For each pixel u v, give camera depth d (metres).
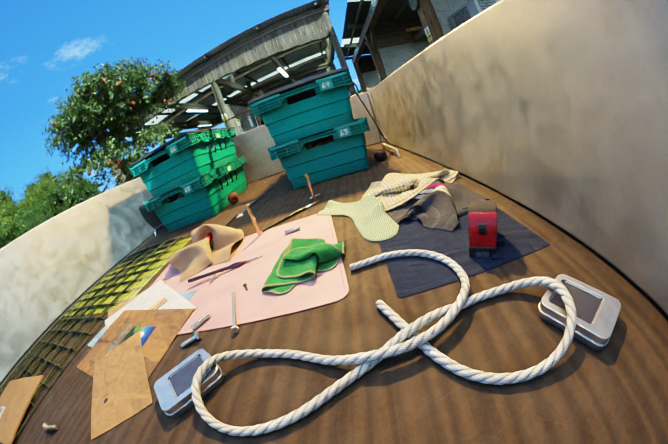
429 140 0.731
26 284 0.455
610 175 0.135
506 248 0.276
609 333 0.092
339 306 0.306
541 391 0.110
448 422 0.131
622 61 0.064
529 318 0.175
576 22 0.094
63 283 0.628
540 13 0.135
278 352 0.250
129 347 0.322
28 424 0.127
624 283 0.122
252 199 1.125
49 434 0.129
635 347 0.068
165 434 0.171
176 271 0.598
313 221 0.607
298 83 0.800
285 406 0.193
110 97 2.298
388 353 0.197
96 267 0.820
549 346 0.138
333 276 0.369
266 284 0.387
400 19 4.934
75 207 0.760
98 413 0.190
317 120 0.881
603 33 0.068
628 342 0.078
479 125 0.410
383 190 0.566
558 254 0.219
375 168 0.918
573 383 0.096
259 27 3.796
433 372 0.179
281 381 0.222
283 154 0.924
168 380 0.230
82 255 0.758
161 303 0.446
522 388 0.123
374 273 0.345
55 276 0.598
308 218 0.638
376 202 0.553
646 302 0.083
